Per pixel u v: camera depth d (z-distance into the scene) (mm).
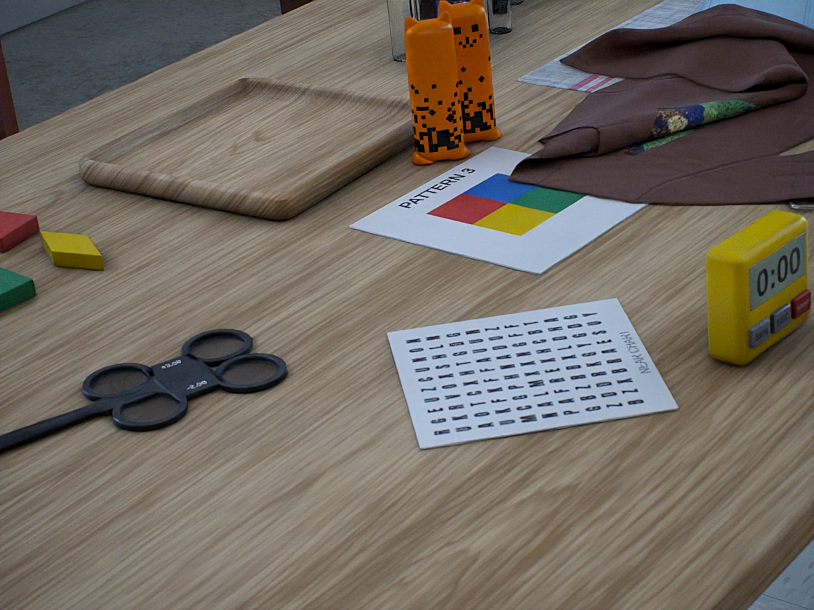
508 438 975
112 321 1154
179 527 929
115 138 1456
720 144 1311
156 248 1251
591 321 1084
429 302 1133
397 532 905
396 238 1223
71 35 4305
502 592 850
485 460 958
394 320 1115
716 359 1031
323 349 1090
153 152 1396
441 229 1228
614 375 1022
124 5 4488
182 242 1255
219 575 886
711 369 1021
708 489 911
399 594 857
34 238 1288
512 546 883
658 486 918
